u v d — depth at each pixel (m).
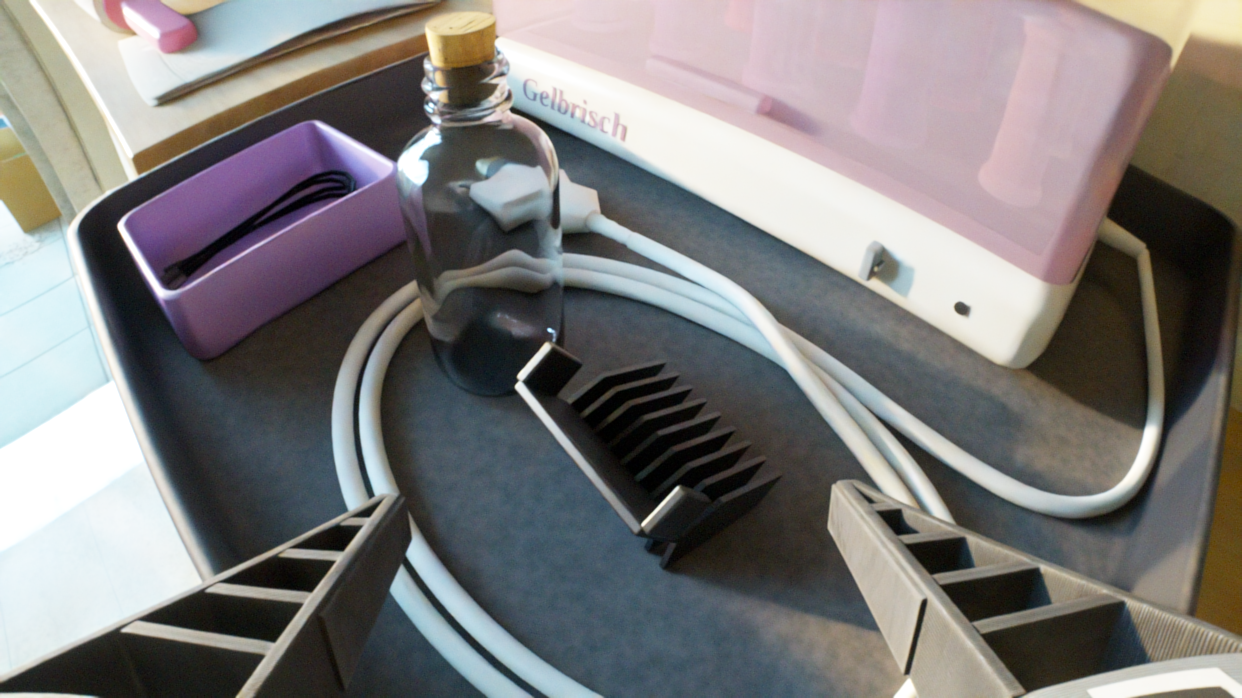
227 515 0.157
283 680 0.069
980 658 0.066
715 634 0.142
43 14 0.456
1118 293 0.234
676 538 0.141
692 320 0.213
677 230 0.250
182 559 0.976
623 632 0.143
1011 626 0.072
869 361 0.204
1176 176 0.250
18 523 0.979
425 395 0.191
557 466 0.175
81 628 0.860
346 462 0.166
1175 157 0.246
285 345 0.204
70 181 0.820
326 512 0.162
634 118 0.253
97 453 1.110
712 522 0.154
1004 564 0.087
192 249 0.236
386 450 0.177
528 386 0.158
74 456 1.099
